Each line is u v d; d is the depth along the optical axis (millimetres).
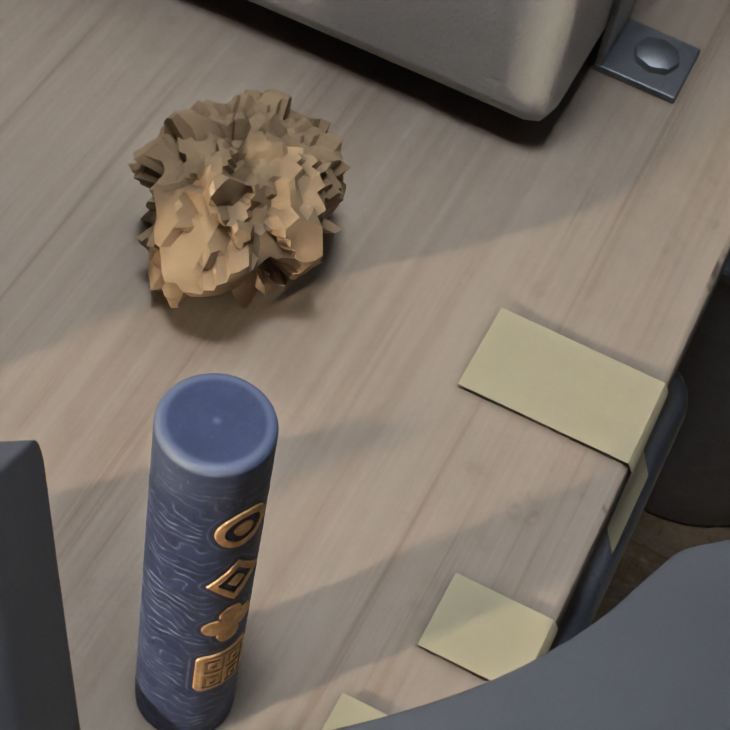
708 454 1369
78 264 373
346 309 376
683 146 421
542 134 417
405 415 361
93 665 316
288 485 346
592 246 397
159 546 265
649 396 371
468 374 368
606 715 106
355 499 346
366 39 407
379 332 373
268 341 367
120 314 366
